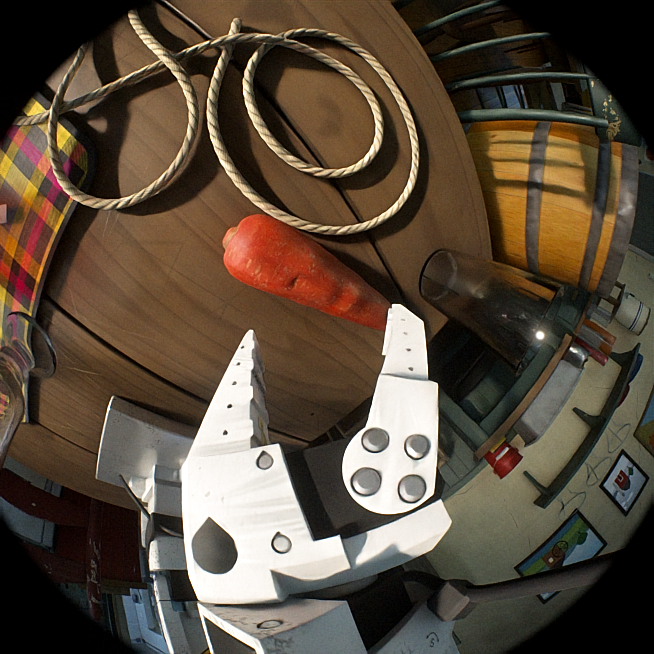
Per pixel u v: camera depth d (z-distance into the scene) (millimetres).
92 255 84
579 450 645
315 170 112
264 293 147
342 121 103
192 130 73
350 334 198
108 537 440
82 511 196
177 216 100
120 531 523
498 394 1284
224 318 144
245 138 92
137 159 72
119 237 89
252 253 93
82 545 288
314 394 220
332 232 137
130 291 107
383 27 59
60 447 117
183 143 76
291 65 71
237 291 139
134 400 141
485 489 975
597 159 164
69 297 85
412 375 69
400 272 184
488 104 722
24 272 54
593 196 222
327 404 238
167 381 150
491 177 481
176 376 149
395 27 59
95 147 53
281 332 169
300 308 165
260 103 82
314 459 50
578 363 791
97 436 137
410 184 138
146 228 95
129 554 456
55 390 98
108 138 55
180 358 144
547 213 374
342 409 255
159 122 65
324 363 203
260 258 95
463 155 143
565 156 243
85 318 96
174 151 79
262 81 73
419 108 109
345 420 1696
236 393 71
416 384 56
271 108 86
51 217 54
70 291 84
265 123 90
